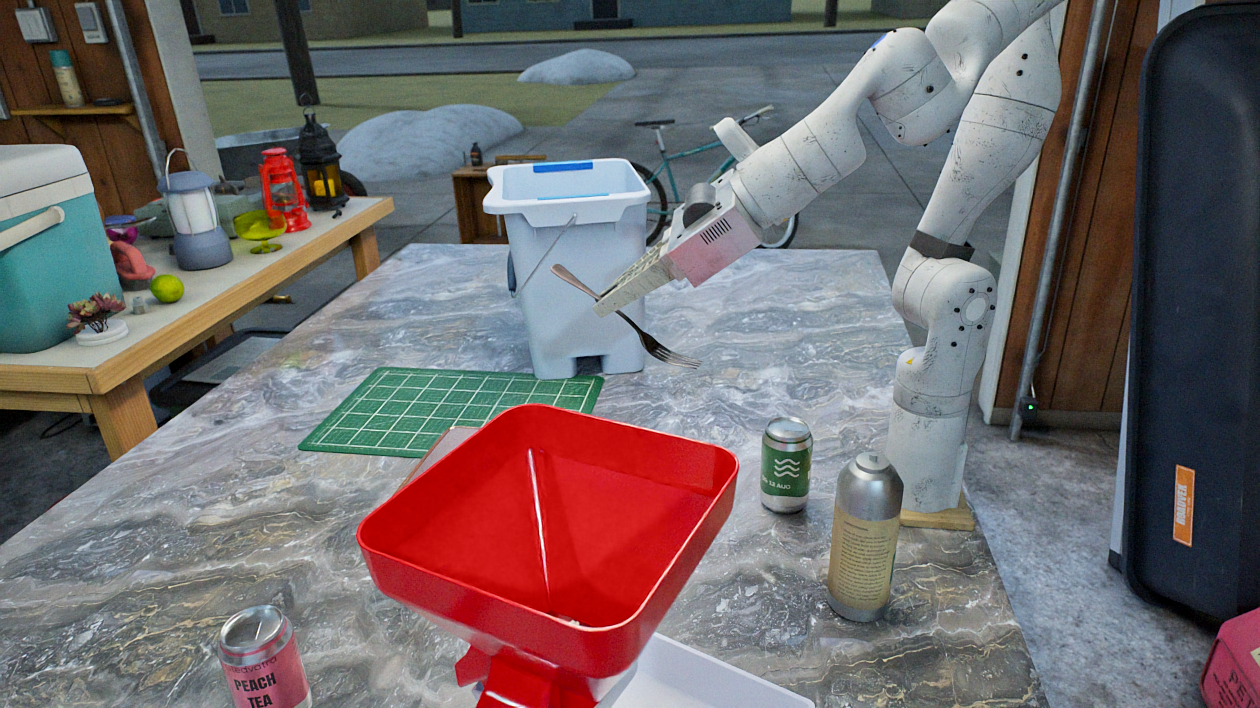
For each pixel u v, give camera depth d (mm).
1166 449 1750
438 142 6928
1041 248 2368
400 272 2029
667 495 608
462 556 585
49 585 981
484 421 1305
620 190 1568
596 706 585
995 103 851
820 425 1255
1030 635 1802
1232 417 1580
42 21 2534
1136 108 2168
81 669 854
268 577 978
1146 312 1793
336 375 1492
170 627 906
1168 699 1631
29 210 1331
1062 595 1913
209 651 870
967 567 943
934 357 922
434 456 1135
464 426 1212
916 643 840
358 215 2143
